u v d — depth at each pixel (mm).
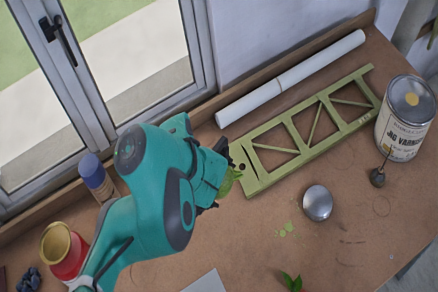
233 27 1123
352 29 1267
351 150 1068
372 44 1262
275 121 1135
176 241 546
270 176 1044
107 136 1226
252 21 1146
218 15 1064
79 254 910
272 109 1178
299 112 1159
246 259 954
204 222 1022
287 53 1334
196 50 1187
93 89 1075
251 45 1213
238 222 1008
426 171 998
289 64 1212
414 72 1177
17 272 1013
